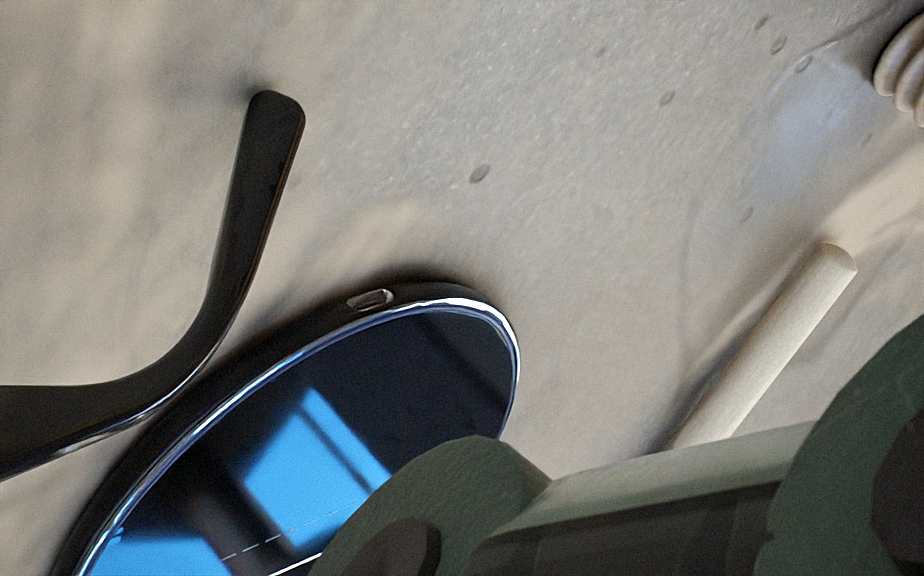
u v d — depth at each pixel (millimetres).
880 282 465
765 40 335
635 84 314
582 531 53
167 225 253
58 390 209
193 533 298
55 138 227
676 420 434
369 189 281
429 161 287
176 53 231
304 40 246
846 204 412
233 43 237
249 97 247
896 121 402
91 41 219
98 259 247
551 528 55
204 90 239
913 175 428
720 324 412
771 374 419
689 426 427
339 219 281
